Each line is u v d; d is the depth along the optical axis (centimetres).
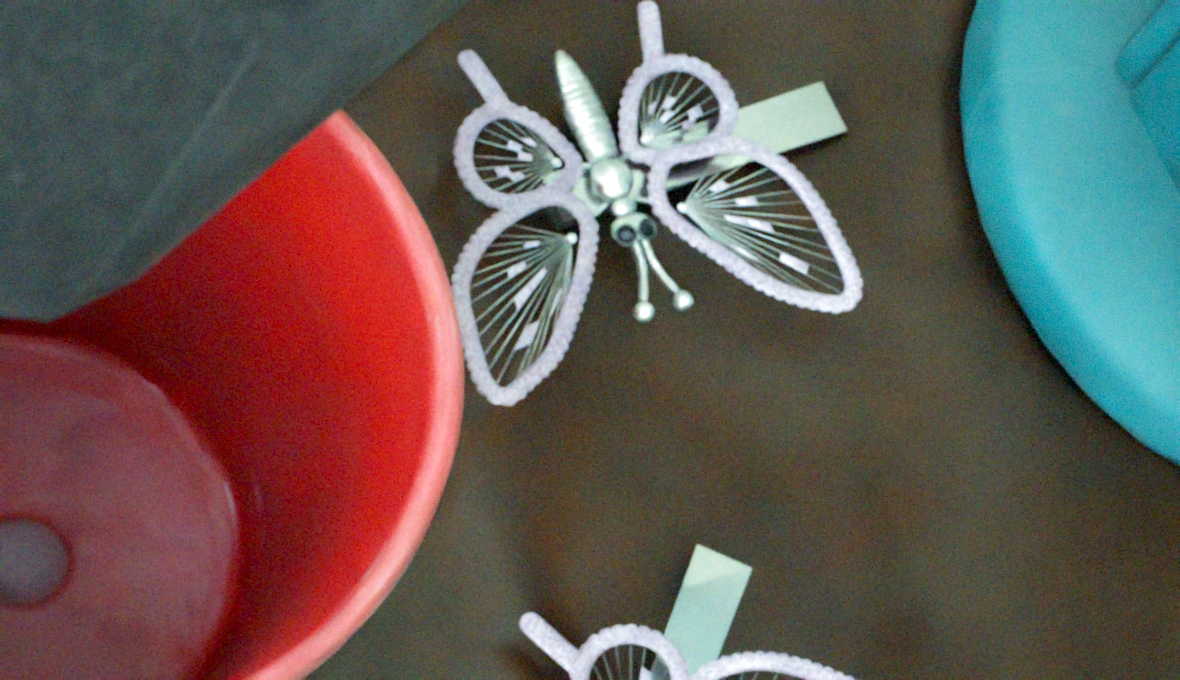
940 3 55.4
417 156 51.4
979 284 54.0
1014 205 53.2
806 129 53.4
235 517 47.7
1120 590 53.1
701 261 52.5
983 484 52.9
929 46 55.1
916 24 55.1
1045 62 53.7
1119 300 52.8
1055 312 53.1
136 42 6.3
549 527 50.3
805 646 51.0
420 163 51.4
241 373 46.2
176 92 6.5
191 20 6.4
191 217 6.8
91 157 6.5
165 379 47.8
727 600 50.4
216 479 47.9
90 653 46.5
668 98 52.2
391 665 48.8
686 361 51.9
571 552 50.2
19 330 47.5
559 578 50.1
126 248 6.7
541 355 49.9
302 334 43.9
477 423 50.4
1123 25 54.1
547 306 51.4
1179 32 51.7
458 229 51.3
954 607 52.1
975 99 54.0
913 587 51.9
